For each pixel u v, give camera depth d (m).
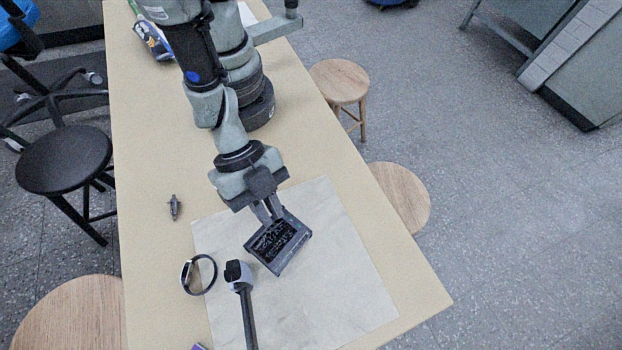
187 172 0.512
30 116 1.498
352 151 0.557
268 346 0.372
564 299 1.122
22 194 1.256
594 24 1.404
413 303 0.410
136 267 0.419
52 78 1.662
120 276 1.090
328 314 0.396
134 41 0.715
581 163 1.505
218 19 0.399
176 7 0.184
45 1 1.612
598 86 1.487
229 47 0.433
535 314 1.086
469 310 1.083
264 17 0.804
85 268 1.100
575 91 1.592
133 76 0.645
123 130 0.558
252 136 0.565
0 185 1.275
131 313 0.386
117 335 0.618
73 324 0.627
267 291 0.408
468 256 1.198
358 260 0.439
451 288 1.124
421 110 1.667
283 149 0.551
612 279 1.174
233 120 0.298
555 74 1.658
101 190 1.262
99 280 0.676
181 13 0.189
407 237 0.465
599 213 1.343
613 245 1.257
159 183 0.497
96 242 1.157
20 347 0.598
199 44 0.223
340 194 0.503
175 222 0.460
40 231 1.170
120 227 0.451
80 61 1.756
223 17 0.399
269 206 0.386
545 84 1.727
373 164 0.900
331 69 1.153
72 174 0.831
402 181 0.873
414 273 0.433
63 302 0.649
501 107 1.714
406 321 0.397
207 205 0.479
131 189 0.489
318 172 0.526
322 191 0.503
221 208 0.477
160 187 0.493
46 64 1.726
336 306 0.402
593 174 1.468
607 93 1.462
